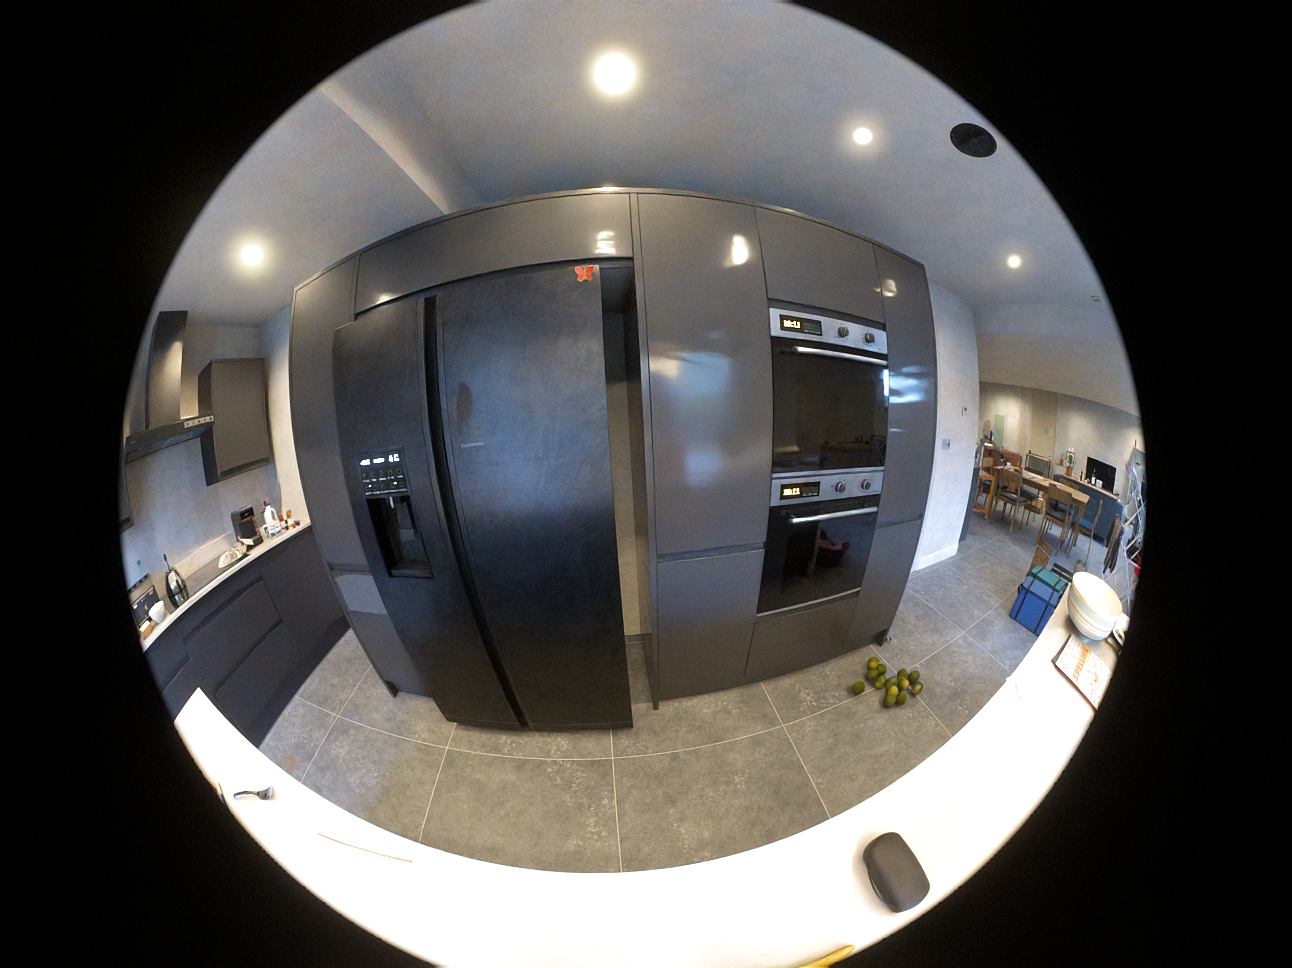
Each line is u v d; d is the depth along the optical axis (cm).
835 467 108.7
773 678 144.1
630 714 116.2
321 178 24.8
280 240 49.8
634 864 58.5
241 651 63.4
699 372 95.7
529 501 87.8
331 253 88.0
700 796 86.7
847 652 147.5
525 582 94.6
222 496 90.4
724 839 65.3
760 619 126.6
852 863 12.6
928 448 111.3
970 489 217.6
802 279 88.4
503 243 78.1
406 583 91.6
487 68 23.7
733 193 110.3
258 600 89.3
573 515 90.0
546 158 80.4
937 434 176.3
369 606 108.2
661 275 86.1
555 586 95.7
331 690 113.0
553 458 85.2
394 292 77.3
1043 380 230.2
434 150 50.0
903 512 118.8
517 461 84.5
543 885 16.3
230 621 62.1
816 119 44.0
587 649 103.7
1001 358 250.4
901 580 131.2
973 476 213.8
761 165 83.0
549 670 105.5
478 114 44.5
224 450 80.1
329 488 92.8
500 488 86.1
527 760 104.9
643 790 92.1
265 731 55.0
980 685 81.8
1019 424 401.6
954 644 120.4
